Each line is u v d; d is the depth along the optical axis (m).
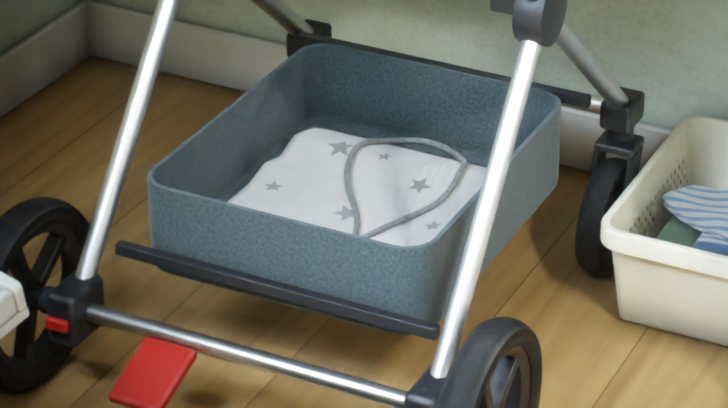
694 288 2.645
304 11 3.193
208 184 2.642
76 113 3.207
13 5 3.177
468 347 2.249
